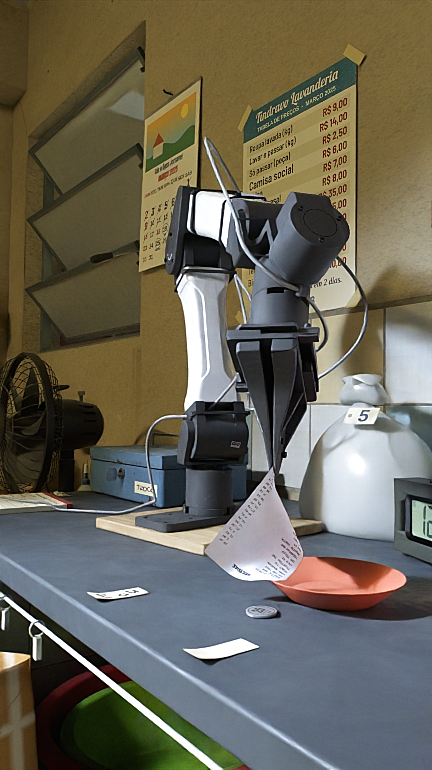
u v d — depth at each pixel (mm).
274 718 331
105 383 1762
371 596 492
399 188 961
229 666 396
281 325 537
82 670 1108
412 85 948
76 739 906
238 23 1309
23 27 2383
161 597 538
